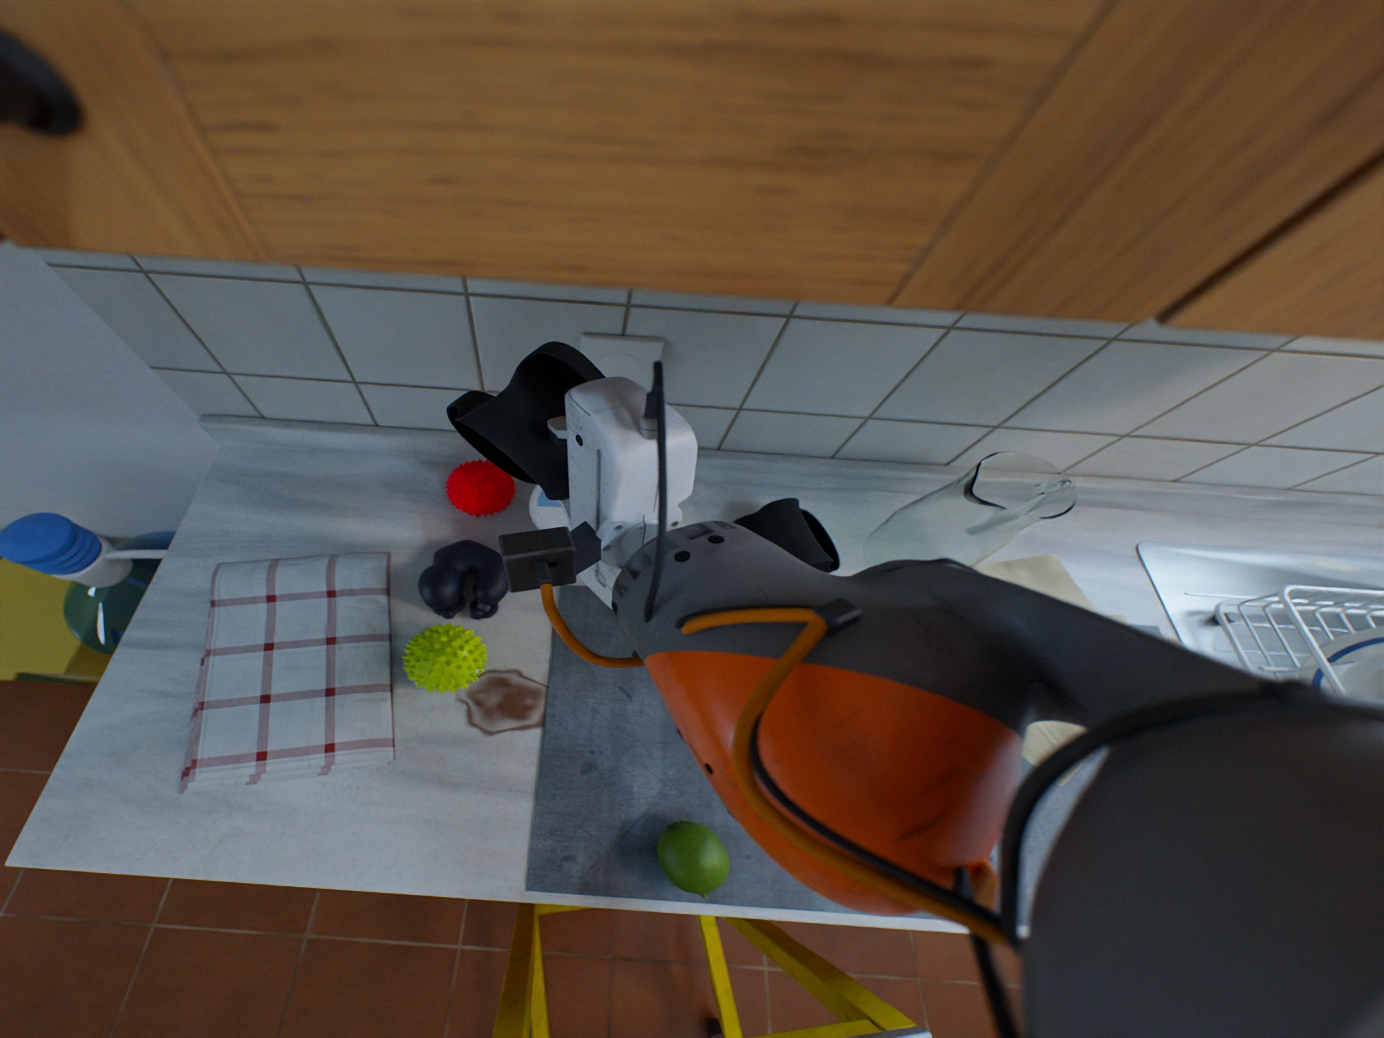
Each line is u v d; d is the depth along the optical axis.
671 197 0.127
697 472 0.764
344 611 0.661
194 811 0.557
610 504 0.304
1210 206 0.121
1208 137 0.109
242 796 0.566
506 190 0.128
